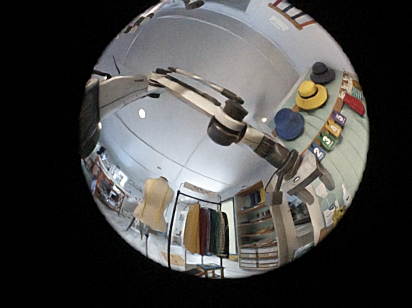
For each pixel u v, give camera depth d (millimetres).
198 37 638
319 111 378
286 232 477
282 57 747
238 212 1243
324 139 274
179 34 561
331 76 203
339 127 180
